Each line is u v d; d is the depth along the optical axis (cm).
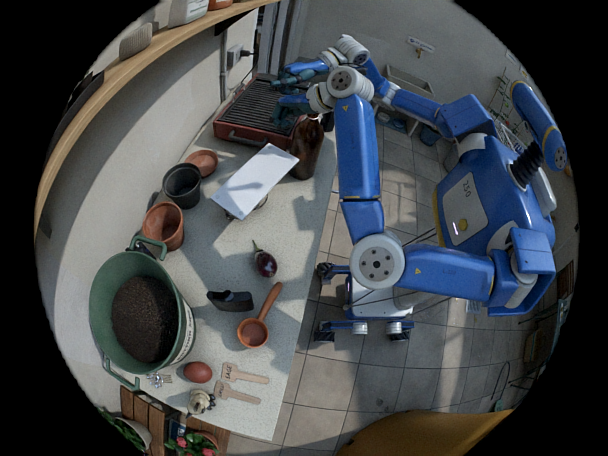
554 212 175.8
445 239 60.2
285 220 75.7
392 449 74.6
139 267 47.6
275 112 53.6
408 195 203.6
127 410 47.1
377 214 41.1
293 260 70.6
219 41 68.9
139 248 52.7
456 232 56.0
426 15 126.6
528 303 35.9
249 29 85.8
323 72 50.3
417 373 138.5
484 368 141.8
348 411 123.0
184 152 81.9
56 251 27.5
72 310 33.5
